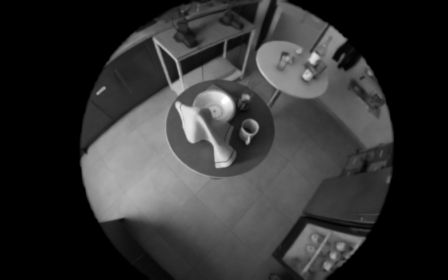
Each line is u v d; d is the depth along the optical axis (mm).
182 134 681
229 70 1933
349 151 2187
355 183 1293
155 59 1430
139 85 1526
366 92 1647
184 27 1076
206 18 1321
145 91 1663
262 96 2199
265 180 1808
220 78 1917
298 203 1788
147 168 1611
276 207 1729
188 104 734
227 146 600
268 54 958
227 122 682
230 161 619
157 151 1690
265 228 1632
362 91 1610
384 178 980
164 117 1833
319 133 2177
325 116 2311
